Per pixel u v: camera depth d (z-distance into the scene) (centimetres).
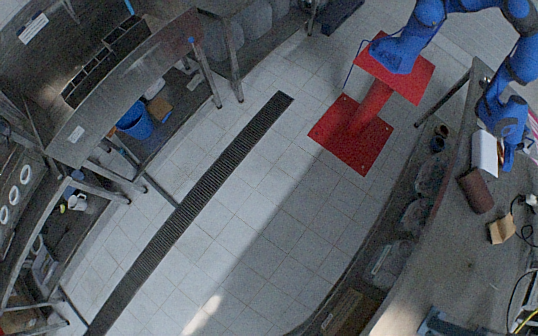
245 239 136.1
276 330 116.5
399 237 114.2
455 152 71.0
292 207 142.8
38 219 73.7
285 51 187.1
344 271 128.7
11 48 55.6
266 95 170.9
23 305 73.8
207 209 142.2
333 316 93.9
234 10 95.0
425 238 59.8
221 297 123.5
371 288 105.3
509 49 134.8
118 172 150.3
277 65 181.3
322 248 133.9
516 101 47.4
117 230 135.8
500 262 54.5
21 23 53.6
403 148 156.3
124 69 77.1
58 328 95.0
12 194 72.7
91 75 77.3
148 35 89.9
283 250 133.8
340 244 134.5
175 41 90.8
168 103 144.3
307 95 170.9
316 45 190.2
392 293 55.9
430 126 138.3
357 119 137.5
